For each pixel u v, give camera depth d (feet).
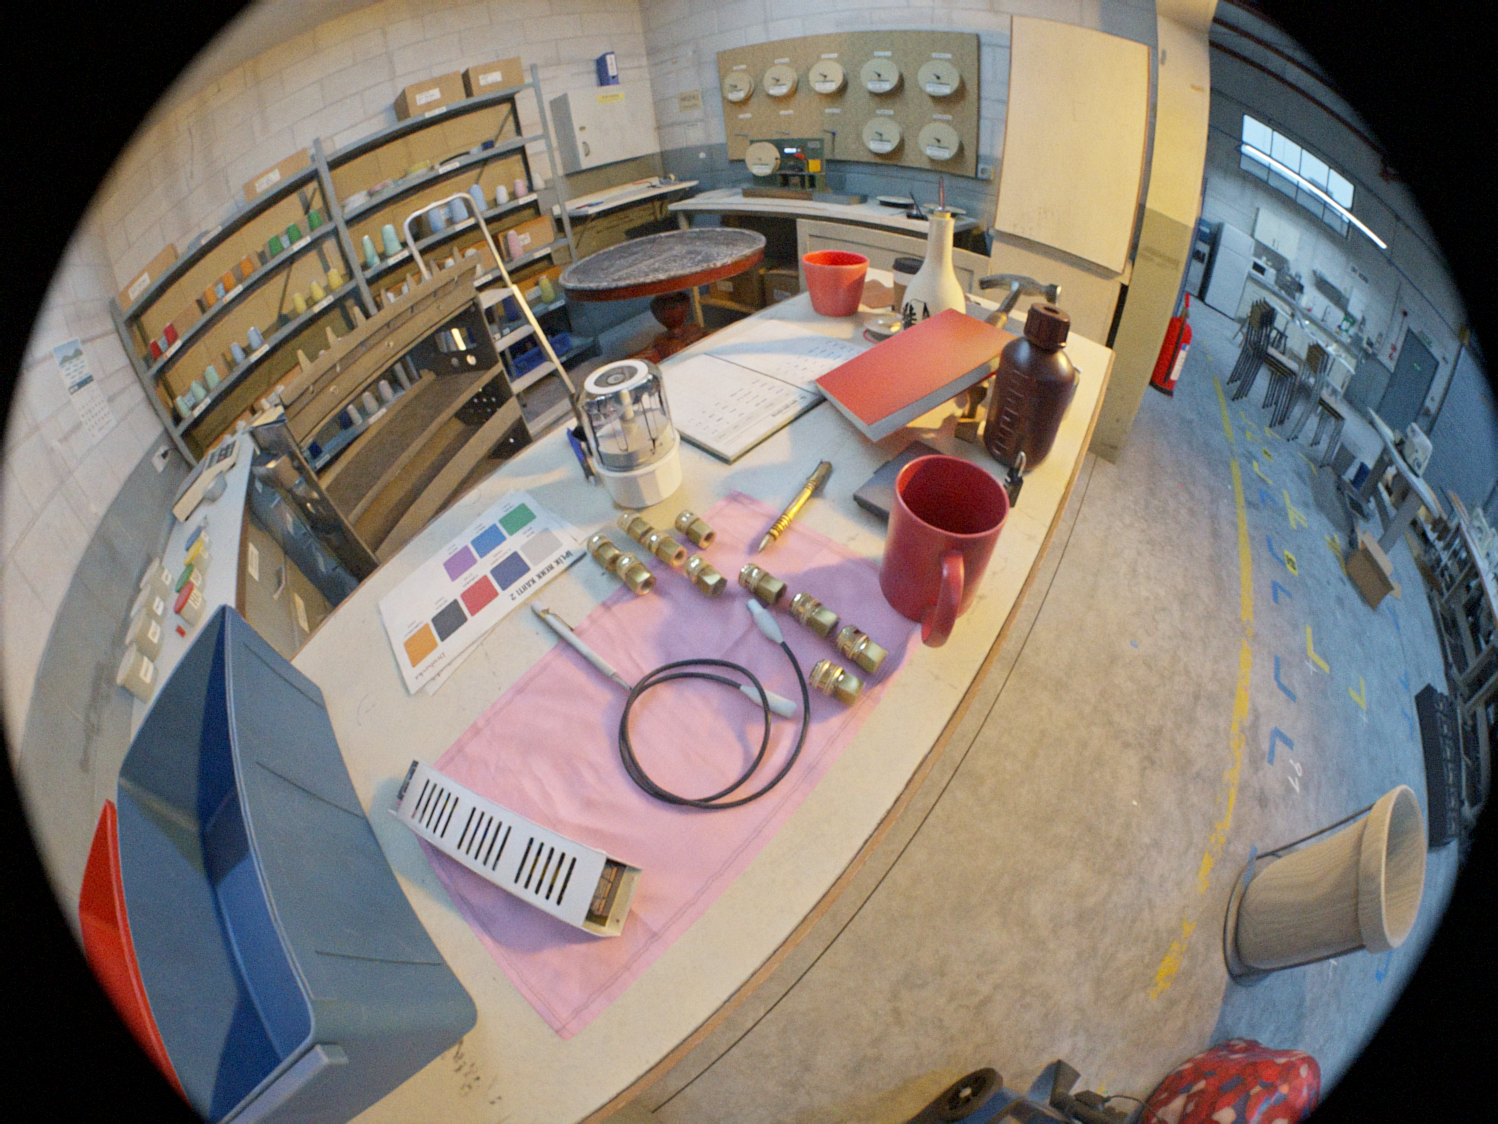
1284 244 7.878
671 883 0.852
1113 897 2.749
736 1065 2.385
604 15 4.518
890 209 5.696
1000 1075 1.837
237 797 0.883
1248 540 4.861
